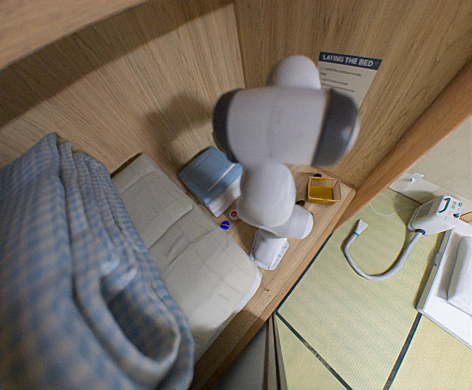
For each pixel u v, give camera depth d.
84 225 0.231
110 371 0.124
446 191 1.177
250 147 0.219
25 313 0.129
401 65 0.396
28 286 0.141
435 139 0.433
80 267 0.186
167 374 0.191
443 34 0.312
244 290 0.346
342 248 1.365
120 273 0.247
